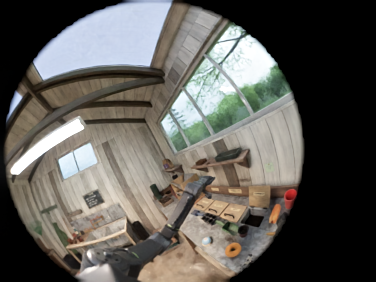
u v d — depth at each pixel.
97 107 1.417
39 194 1.176
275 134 0.310
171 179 2.046
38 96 0.683
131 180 1.856
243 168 0.631
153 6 0.223
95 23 0.285
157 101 1.412
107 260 0.095
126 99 1.490
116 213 1.598
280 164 0.303
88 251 0.101
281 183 0.293
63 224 1.212
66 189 1.462
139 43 0.635
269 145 0.371
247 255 0.160
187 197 0.394
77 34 0.314
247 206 0.500
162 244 0.284
